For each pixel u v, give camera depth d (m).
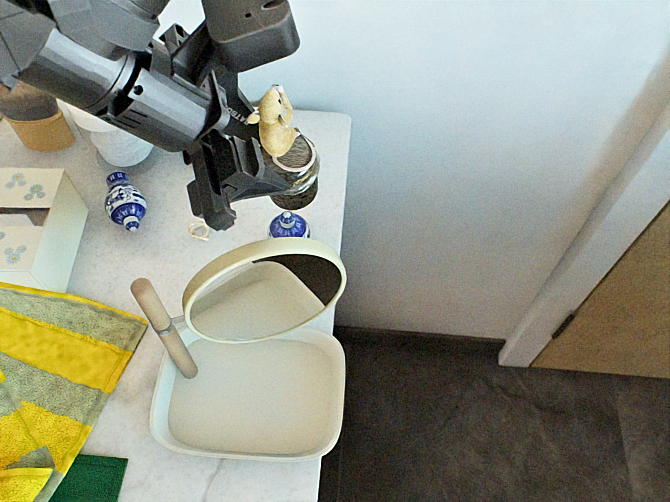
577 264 0.935
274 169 0.443
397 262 1.048
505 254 0.995
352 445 1.237
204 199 0.354
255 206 0.639
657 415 1.277
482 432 1.254
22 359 0.540
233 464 0.499
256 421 0.514
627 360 1.246
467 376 1.318
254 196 0.430
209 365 0.540
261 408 0.520
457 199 0.875
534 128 0.737
